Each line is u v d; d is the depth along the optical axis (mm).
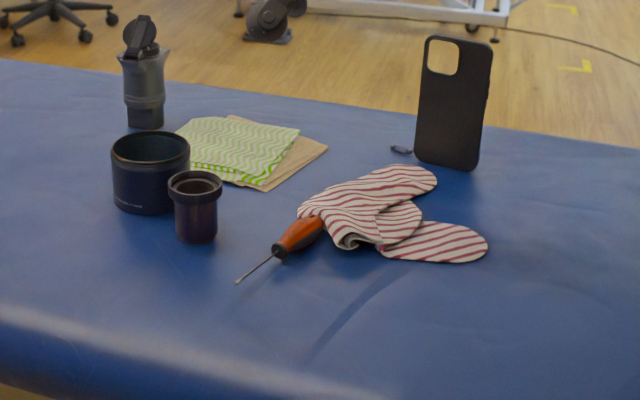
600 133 2897
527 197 1001
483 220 949
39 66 1376
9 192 982
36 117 1183
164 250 877
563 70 3478
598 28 4062
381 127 1176
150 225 921
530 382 701
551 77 3395
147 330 759
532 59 3590
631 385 696
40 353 756
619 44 3841
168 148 996
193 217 872
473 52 992
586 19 4197
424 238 904
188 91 1284
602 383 699
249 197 983
